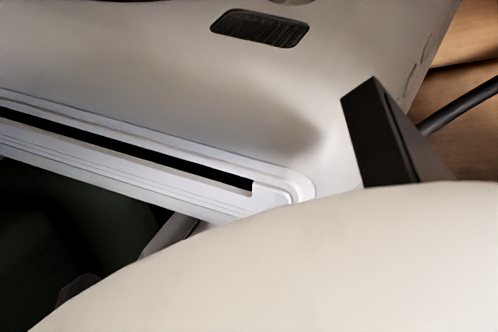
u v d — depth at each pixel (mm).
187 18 106
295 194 95
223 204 103
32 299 237
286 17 106
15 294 231
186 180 103
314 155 92
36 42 106
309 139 92
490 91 194
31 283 237
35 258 239
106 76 101
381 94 65
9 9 110
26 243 238
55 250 247
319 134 92
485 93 194
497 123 211
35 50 105
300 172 94
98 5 110
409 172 54
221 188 100
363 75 99
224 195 101
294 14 107
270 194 97
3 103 112
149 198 112
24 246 237
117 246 256
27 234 240
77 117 106
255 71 95
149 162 105
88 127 106
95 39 103
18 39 107
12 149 119
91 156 109
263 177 96
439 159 72
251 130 93
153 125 100
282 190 96
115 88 101
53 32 105
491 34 195
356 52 101
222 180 102
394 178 55
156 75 98
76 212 255
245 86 94
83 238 263
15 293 231
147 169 105
